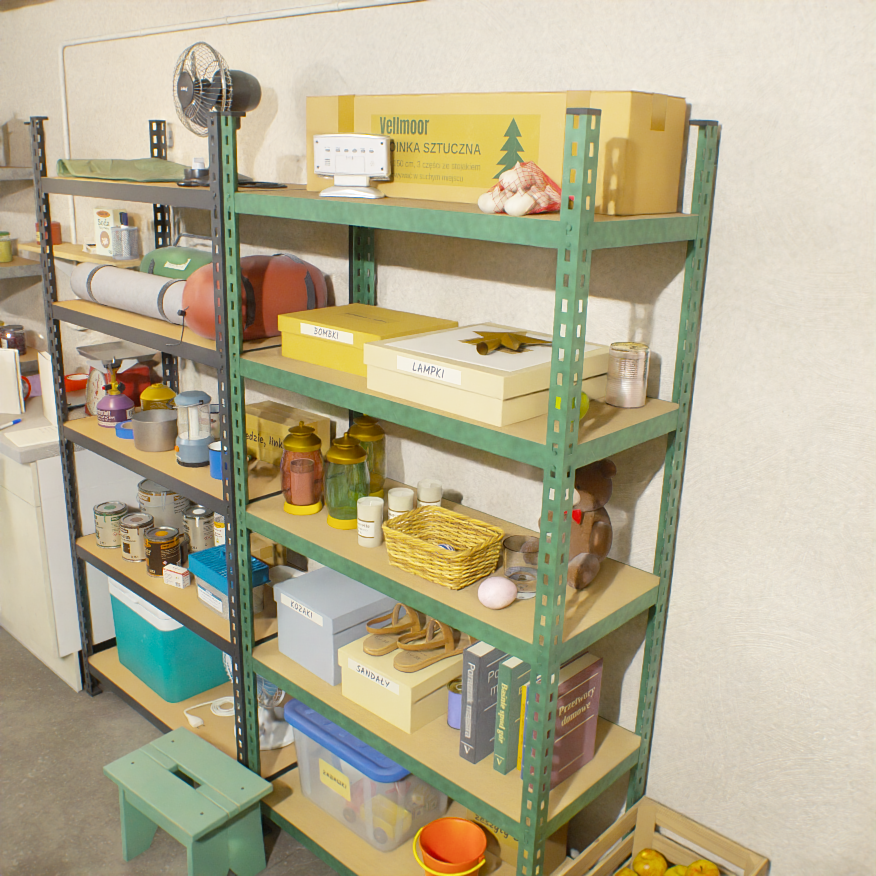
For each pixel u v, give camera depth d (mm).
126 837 2279
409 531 1908
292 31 2306
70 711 2905
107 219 2936
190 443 2367
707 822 1929
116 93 2933
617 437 1567
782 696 1750
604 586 1803
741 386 1681
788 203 1552
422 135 1766
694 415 1759
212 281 2082
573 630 1635
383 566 1863
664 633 1909
